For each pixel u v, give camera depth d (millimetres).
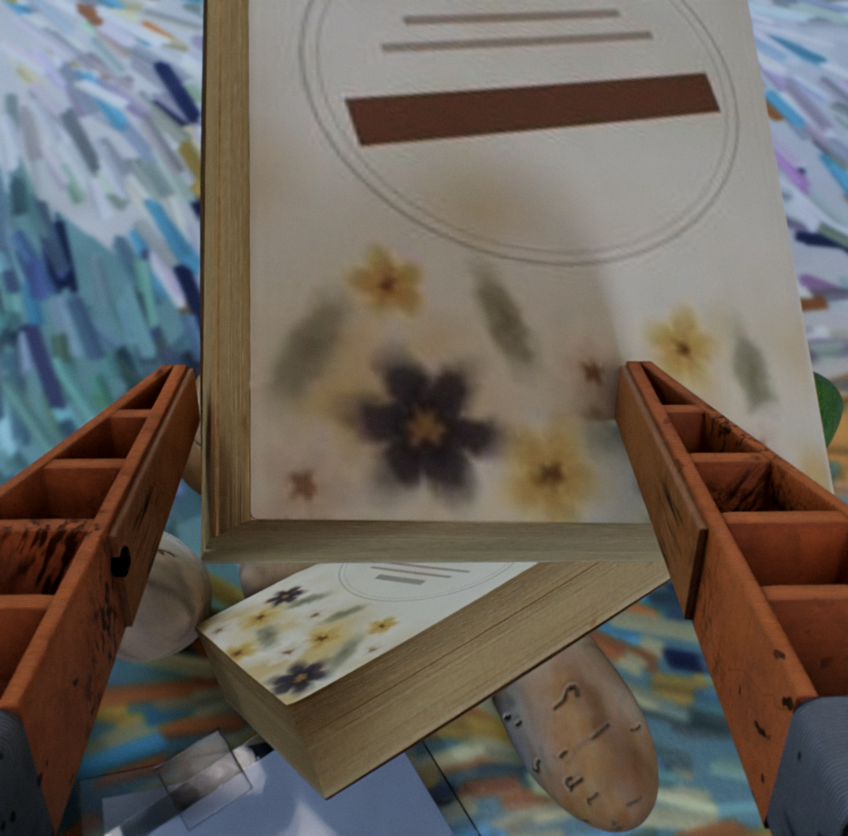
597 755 411
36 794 91
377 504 140
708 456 129
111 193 593
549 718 420
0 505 119
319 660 357
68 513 130
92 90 623
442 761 468
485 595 369
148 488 128
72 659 101
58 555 115
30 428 532
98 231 582
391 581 406
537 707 423
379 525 143
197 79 628
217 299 153
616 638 492
